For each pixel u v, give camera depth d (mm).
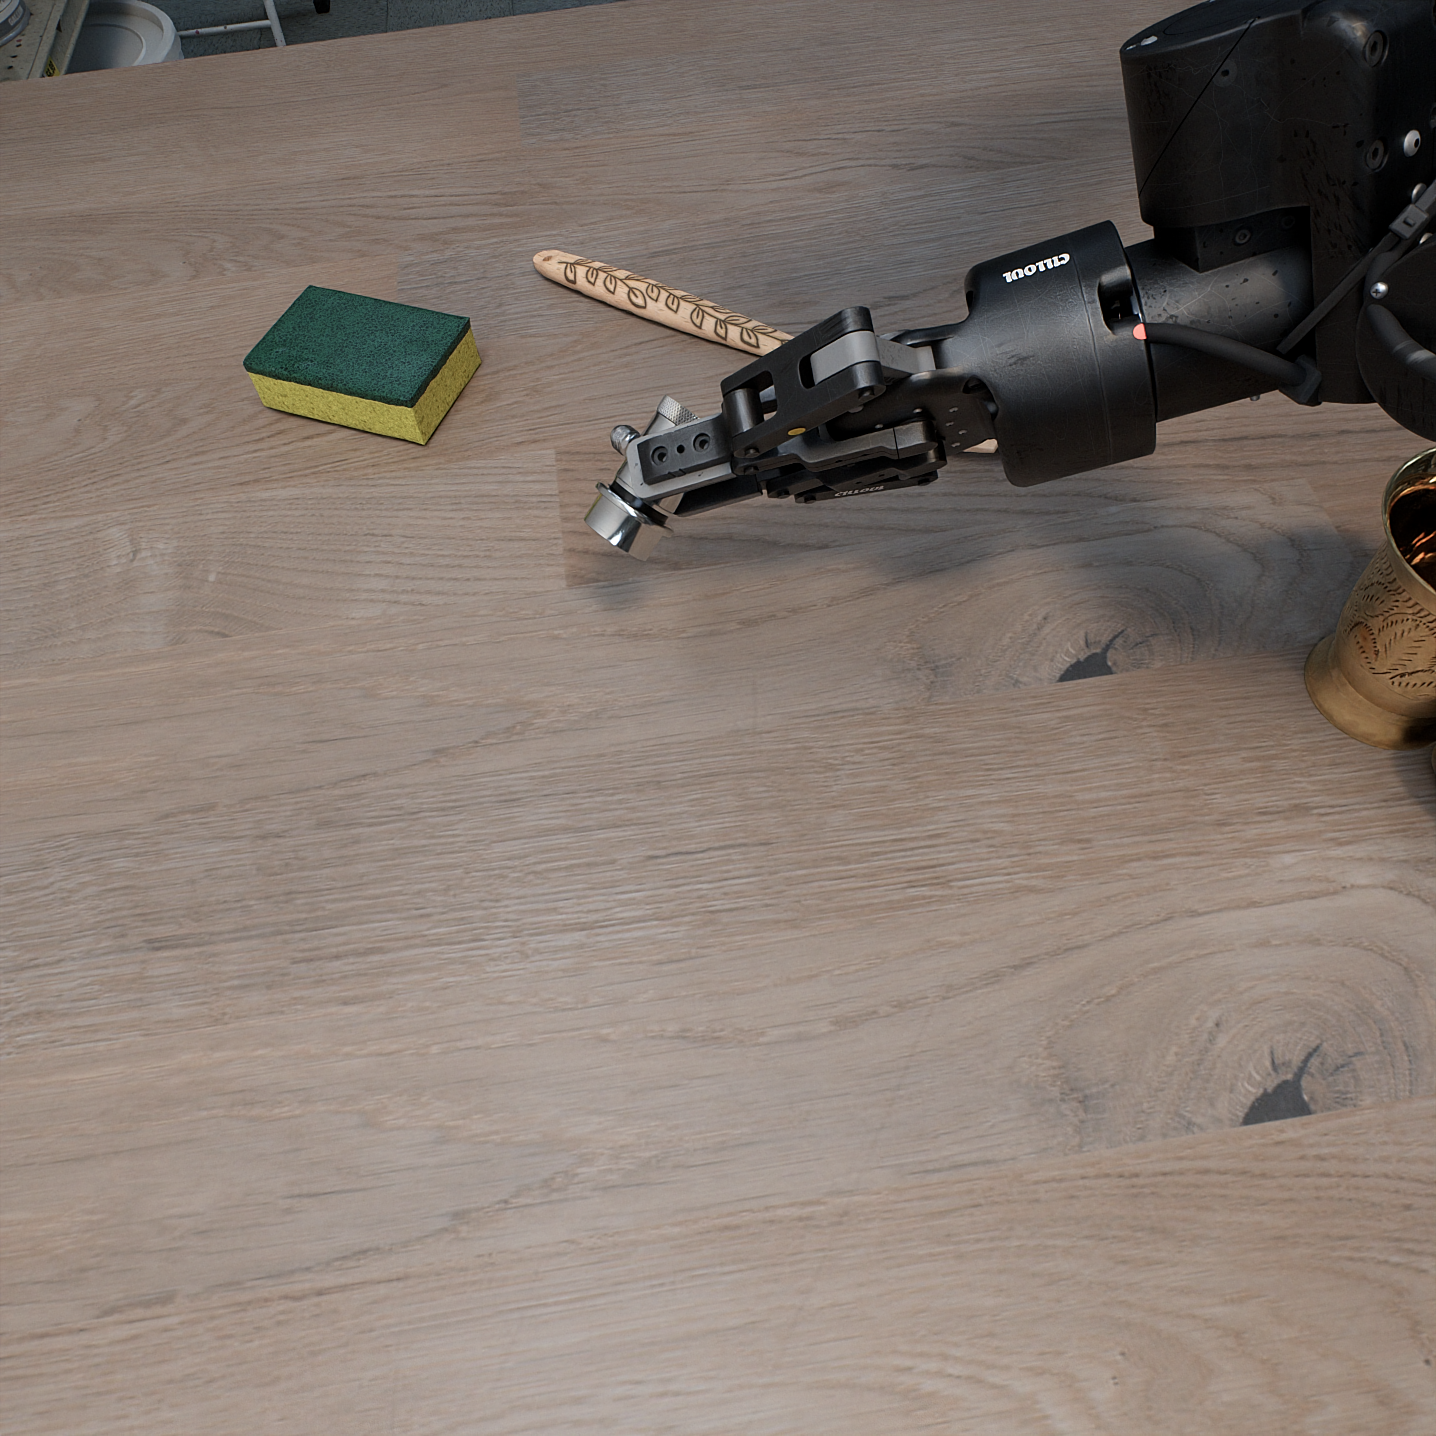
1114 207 628
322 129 717
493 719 463
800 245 624
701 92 716
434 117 717
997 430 330
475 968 405
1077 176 645
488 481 538
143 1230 363
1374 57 252
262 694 477
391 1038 393
